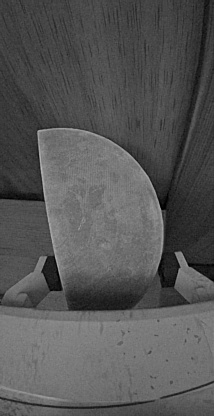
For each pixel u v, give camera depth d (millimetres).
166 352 55
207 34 82
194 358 51
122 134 204
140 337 61
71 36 107
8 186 364
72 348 58
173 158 228
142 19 90
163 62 121
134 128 193
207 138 168
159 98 154
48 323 66
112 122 190
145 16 88
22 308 73
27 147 242
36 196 393
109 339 61
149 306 228
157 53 114
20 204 317
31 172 304
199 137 169
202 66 106
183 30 92
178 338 59
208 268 919
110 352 56
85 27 100
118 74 137
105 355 55
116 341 60
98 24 97
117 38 107
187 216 345
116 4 81
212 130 157
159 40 104
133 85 146
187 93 143
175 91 144
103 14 89
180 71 125
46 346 58
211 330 59
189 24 86
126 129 196
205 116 145
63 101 169
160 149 217
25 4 75
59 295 246
